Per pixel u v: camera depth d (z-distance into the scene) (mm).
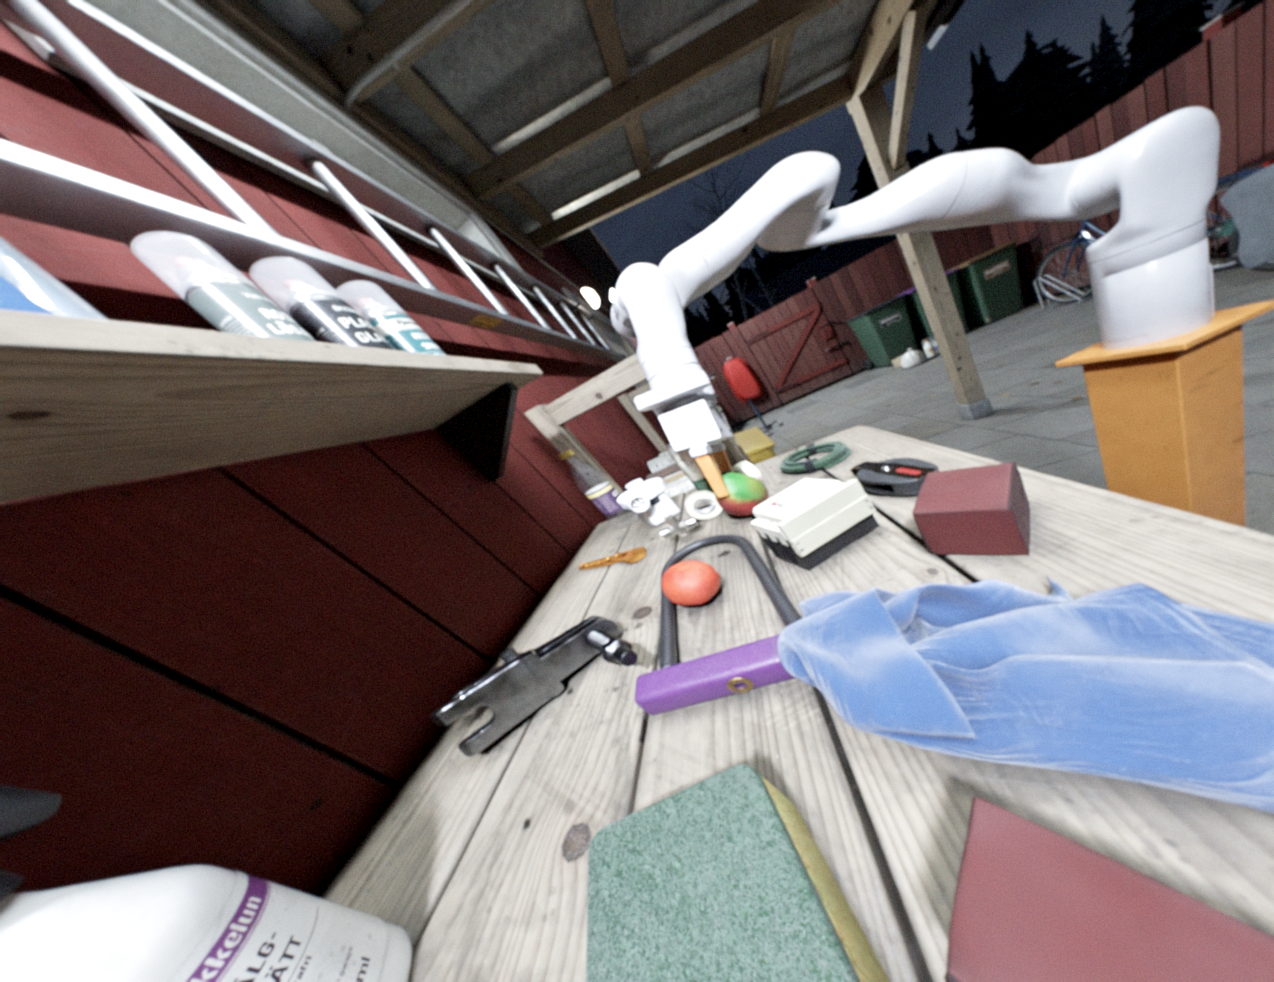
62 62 383
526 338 1004
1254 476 952
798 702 197
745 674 209
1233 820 103
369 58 869
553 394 1068
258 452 316
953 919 85
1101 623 153
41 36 337
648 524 633
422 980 158
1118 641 148
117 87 354
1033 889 83
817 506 282
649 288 374
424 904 189
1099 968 71
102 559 235
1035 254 3816
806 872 110
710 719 213
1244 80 2144
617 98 1219
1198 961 68
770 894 107
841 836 139
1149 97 2501
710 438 391
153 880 133
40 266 289
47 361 138
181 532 272
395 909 194
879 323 4269
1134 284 468
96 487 250
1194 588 161
